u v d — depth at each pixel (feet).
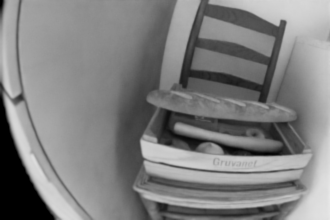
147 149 0.613
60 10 0.168
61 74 0.204
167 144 0.826
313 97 1.656
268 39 2.248
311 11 2.416
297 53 2.223
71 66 0.265
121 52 0.703
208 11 1.732
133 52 0.880
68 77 0.245
